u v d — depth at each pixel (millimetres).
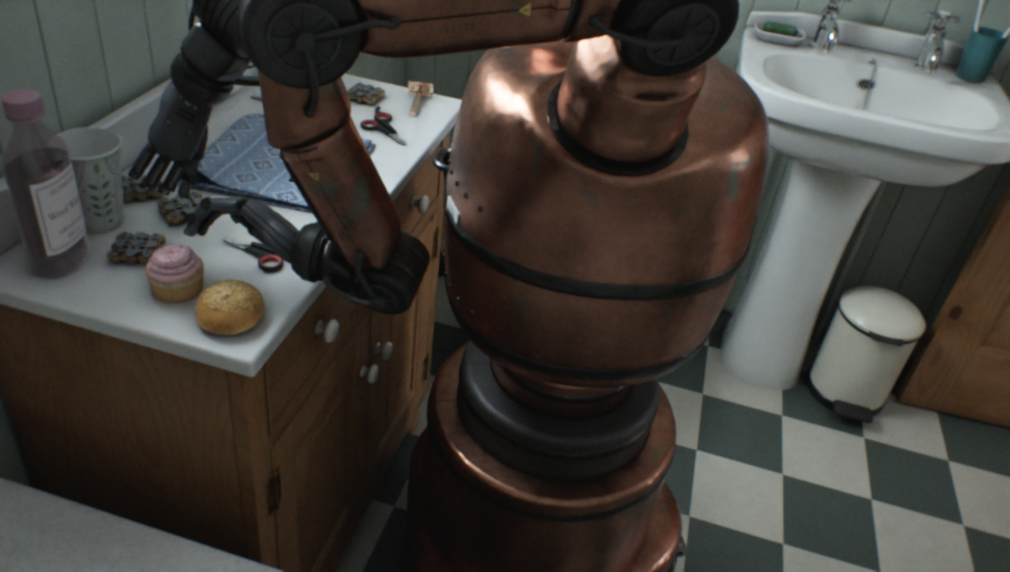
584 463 1154
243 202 881
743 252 1003
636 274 919
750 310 2090
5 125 947
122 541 939
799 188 1865
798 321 2038
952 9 1810
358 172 753
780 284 2001
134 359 929
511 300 969
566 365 1009
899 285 2200
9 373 1010
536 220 898
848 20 1867
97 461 1063
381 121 1327
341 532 1430
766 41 1831
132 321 886
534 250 917
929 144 1544
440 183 1494
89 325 894
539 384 1135
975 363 2021
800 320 2036
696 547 1702
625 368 1018
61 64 1007
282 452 1059
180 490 1047
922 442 2033
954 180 1625
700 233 910
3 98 828
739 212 931
